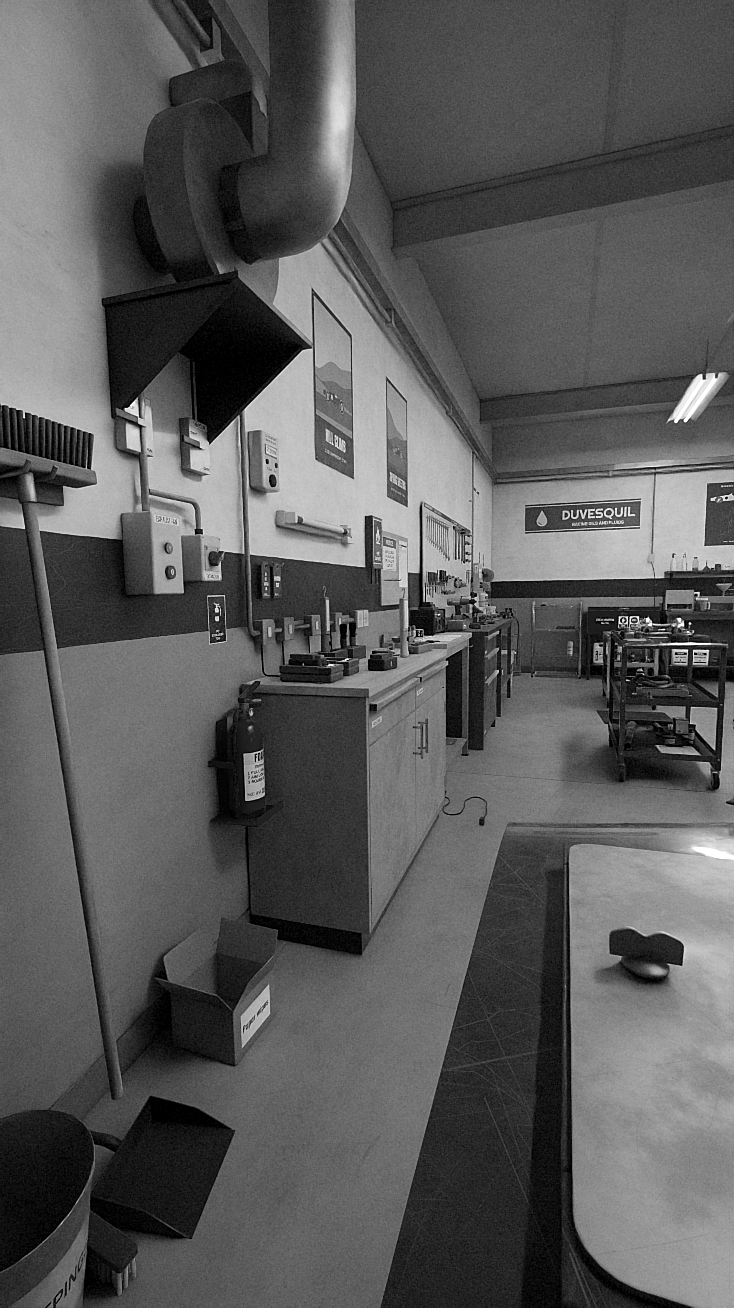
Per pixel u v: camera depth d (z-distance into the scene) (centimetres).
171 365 164.2
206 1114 135.2
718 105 288.3
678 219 376.9
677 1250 14.6
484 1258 16.2
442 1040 160.8
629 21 244.9
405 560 402.6
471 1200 17.7
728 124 300.2
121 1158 124.9
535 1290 15.4
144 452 148.8
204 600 181.6
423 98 281.6
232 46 174.1
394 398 372.7
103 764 143.0
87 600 137.1
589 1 236.4
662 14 242.2
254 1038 161.0
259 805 188.6
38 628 124.5
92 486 137.9
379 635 353.8
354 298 301.4
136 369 139.5
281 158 132.9
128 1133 127.6
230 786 187.8
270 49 134.1
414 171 330.4
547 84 274.9
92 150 135.8
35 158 121.5
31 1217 108.3
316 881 200.9
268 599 220.7
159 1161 127.3
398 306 342.9
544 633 861.0
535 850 41.9
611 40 253.3
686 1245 14.7
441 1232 16.9
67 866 133.1
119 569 146.7
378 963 194.6
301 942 206.0
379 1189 120.9
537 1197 17.8
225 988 176.9
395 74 268.4
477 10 239.3
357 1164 126.3
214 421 174.4
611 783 371.5
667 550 800.1
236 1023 152.8
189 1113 135.8
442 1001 176.1
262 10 207.6
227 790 195.5
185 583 172.3
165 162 128.4
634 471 802.2
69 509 131.6
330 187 135.9
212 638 185.8
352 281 298.2
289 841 202.5
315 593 262.0
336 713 192.0
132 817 153.0
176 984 150.2
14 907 120.4
